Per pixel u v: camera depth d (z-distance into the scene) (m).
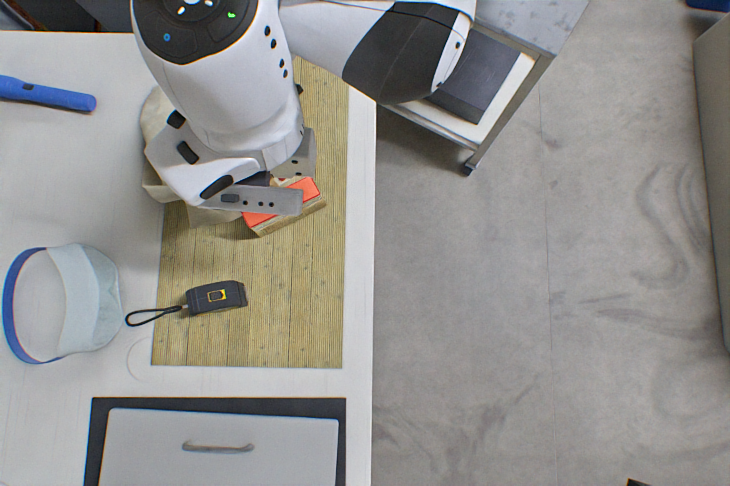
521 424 1.517
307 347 0.677
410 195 1.645
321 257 0.699
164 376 0.672
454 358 1.552
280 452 0.636
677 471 1.494
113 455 0.635
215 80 0.278
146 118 0.698
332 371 0.674
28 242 0.704
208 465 0.633
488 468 1.494
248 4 0.264
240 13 0.260
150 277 0.696
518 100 1.101
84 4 0.988
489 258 1.608
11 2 0.951
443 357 1.552
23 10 0.982
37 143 0.731
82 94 0.719
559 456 1.501
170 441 0.638
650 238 1.621
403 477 1.489
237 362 0.673
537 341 1.561
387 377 1.541
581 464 1.497
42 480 0.648
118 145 0.730
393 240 1.618
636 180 1.656
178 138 0.396
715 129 1.613
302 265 0.697
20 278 0.695
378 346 1.558
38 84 0.747
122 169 0.724
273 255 0.699
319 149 0.727
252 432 0.641
